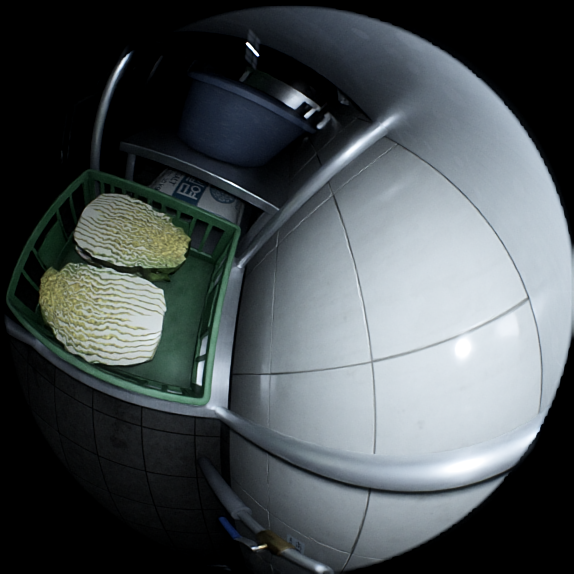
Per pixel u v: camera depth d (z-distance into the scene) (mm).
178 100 1210
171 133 339
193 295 456
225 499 184
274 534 82
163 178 518
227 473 369
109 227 212
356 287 271
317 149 623
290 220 567
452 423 89
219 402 389
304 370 301
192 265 486
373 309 233
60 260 174
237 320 665
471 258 128
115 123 477
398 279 213
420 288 182
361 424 178
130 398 246
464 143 51
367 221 289
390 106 109
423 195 198
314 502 144
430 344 152
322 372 268
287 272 467
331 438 200
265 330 463
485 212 87
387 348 196
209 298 419
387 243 243
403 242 219
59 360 127
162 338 356
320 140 641
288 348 360
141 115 704
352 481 83
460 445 65
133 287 227
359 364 222
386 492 90
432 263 175
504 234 67
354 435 176
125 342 191
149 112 786
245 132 341
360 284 266
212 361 257
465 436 67
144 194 284
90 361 135
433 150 116
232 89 196
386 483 61
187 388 333
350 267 295
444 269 159
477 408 73
